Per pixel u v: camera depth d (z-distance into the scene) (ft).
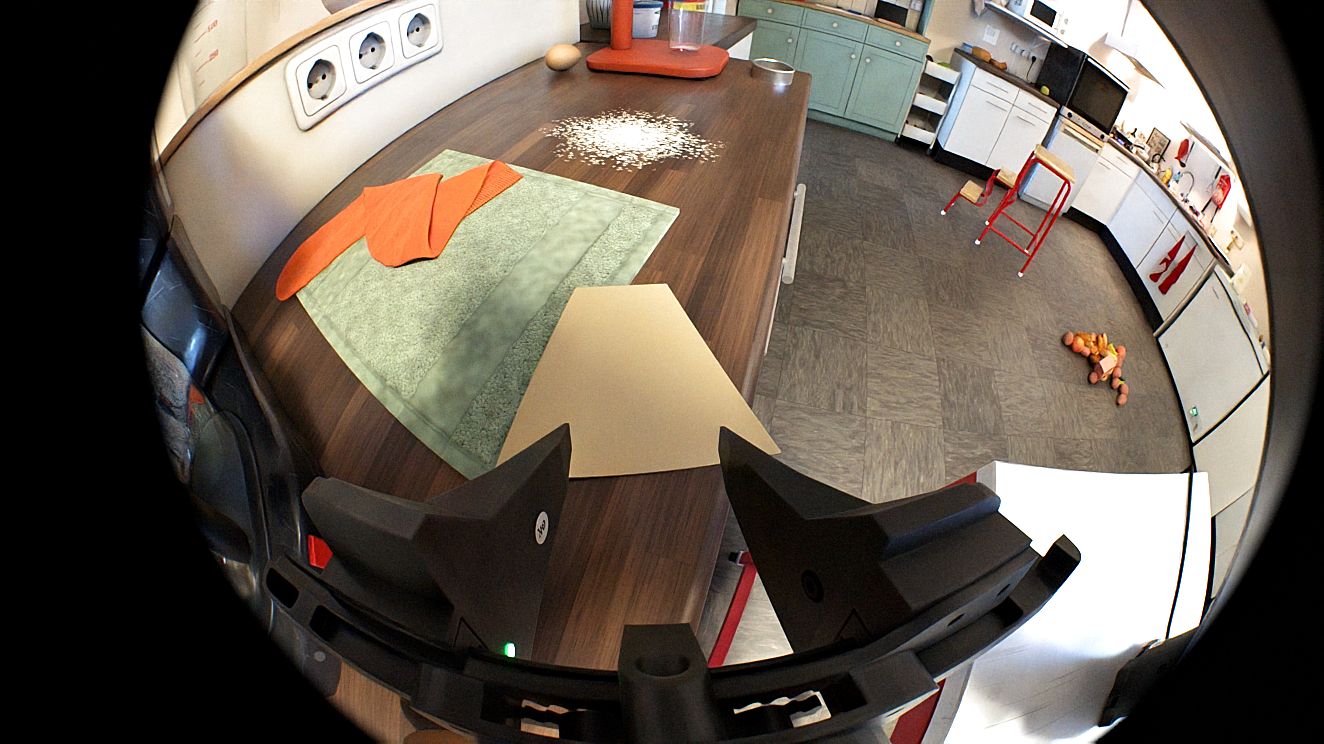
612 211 0.797
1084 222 8.154
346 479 0.288
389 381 0.423
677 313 0.631
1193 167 4.618
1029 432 3.503
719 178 0.968
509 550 0.171
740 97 1.445
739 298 0.687
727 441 0.342
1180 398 3.607
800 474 0.271
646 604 0.315
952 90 7.682
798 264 5.154
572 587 0.312
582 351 0.544
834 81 8.229
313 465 0.238
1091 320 5.201
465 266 0.625
